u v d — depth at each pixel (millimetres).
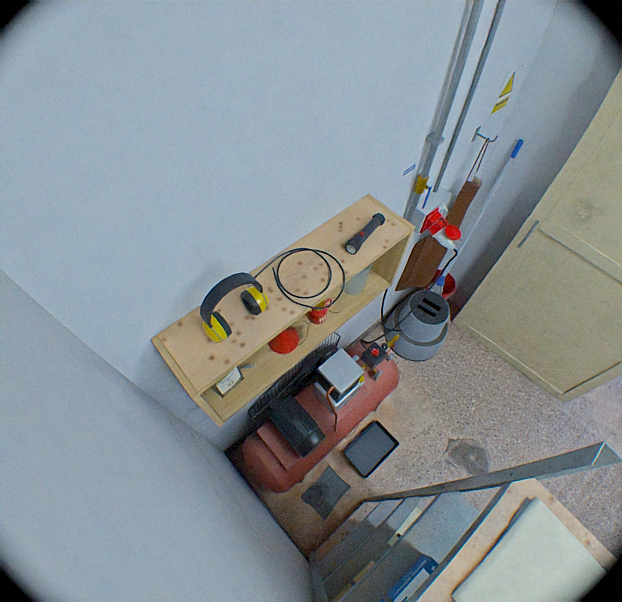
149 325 837
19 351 382
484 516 519
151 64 459
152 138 537
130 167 544
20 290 524
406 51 799
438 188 1541
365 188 1117
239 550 692
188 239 741
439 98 1051
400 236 1050
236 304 922
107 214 571
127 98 469
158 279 757
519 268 1908
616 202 1327
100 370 696
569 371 2087
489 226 2065
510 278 1996
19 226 476
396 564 750
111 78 435
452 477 2058
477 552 488
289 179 835
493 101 1350
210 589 408
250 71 573
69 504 272
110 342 780
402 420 2242
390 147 1052
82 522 270
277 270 972
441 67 942
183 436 1107
